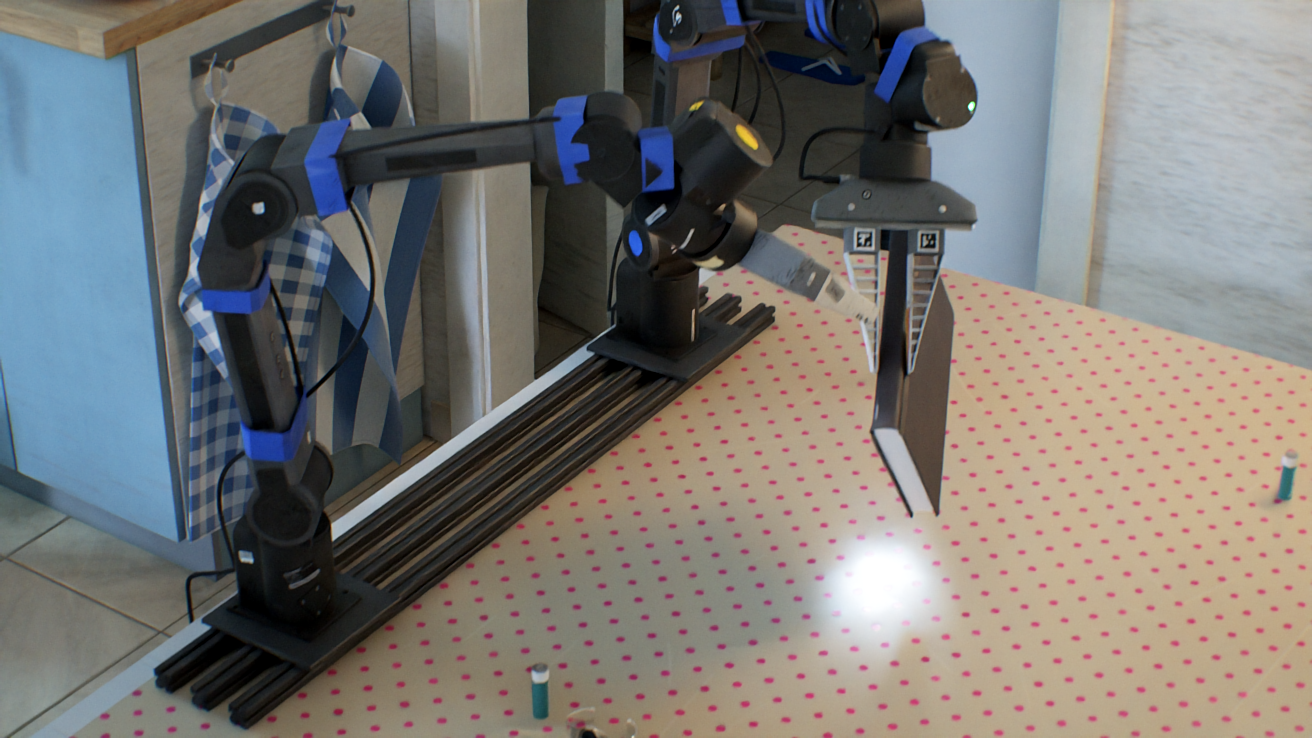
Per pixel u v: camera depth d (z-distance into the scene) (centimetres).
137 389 313.2
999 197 388.9
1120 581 206.0
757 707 189.8
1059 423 231.6
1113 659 195.3
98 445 324.0
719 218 177.0
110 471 324.8
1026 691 191.4
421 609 202.5
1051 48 376.6
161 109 295.1
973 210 193.7
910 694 191.3
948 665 194.9
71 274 311.6
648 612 202.2
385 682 192.8
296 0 312.3
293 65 315.6
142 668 194.7
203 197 301.2
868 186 193.6
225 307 181.4
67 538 341.8
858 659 195.8
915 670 194.3
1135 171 277.0
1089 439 228.7
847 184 193.7
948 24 379.1
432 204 337.9
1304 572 206.9
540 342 398.0
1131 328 250.1
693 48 220.6
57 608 325.3
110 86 291.0
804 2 200.2
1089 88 274.7
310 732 186.6
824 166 465.4
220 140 301.5
